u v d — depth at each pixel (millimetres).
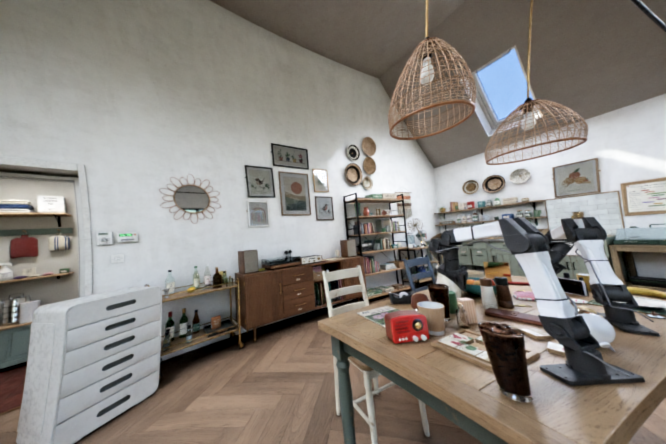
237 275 3202
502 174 4973
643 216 3884
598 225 1303
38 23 2725
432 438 1575
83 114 2768
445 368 834
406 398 1876
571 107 4187
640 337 1090
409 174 5533
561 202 4396
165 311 2938
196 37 3384
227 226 3332
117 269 2766
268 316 3053
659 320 1261
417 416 1723
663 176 3779
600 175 4120
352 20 3877
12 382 3112
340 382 1252
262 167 3643
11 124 2555
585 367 812
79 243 2818
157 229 2948
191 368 2623
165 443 1770
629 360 925
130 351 2170
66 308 1925
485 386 757
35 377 2001
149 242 2904
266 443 1621
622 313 1183
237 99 3568
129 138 2913
